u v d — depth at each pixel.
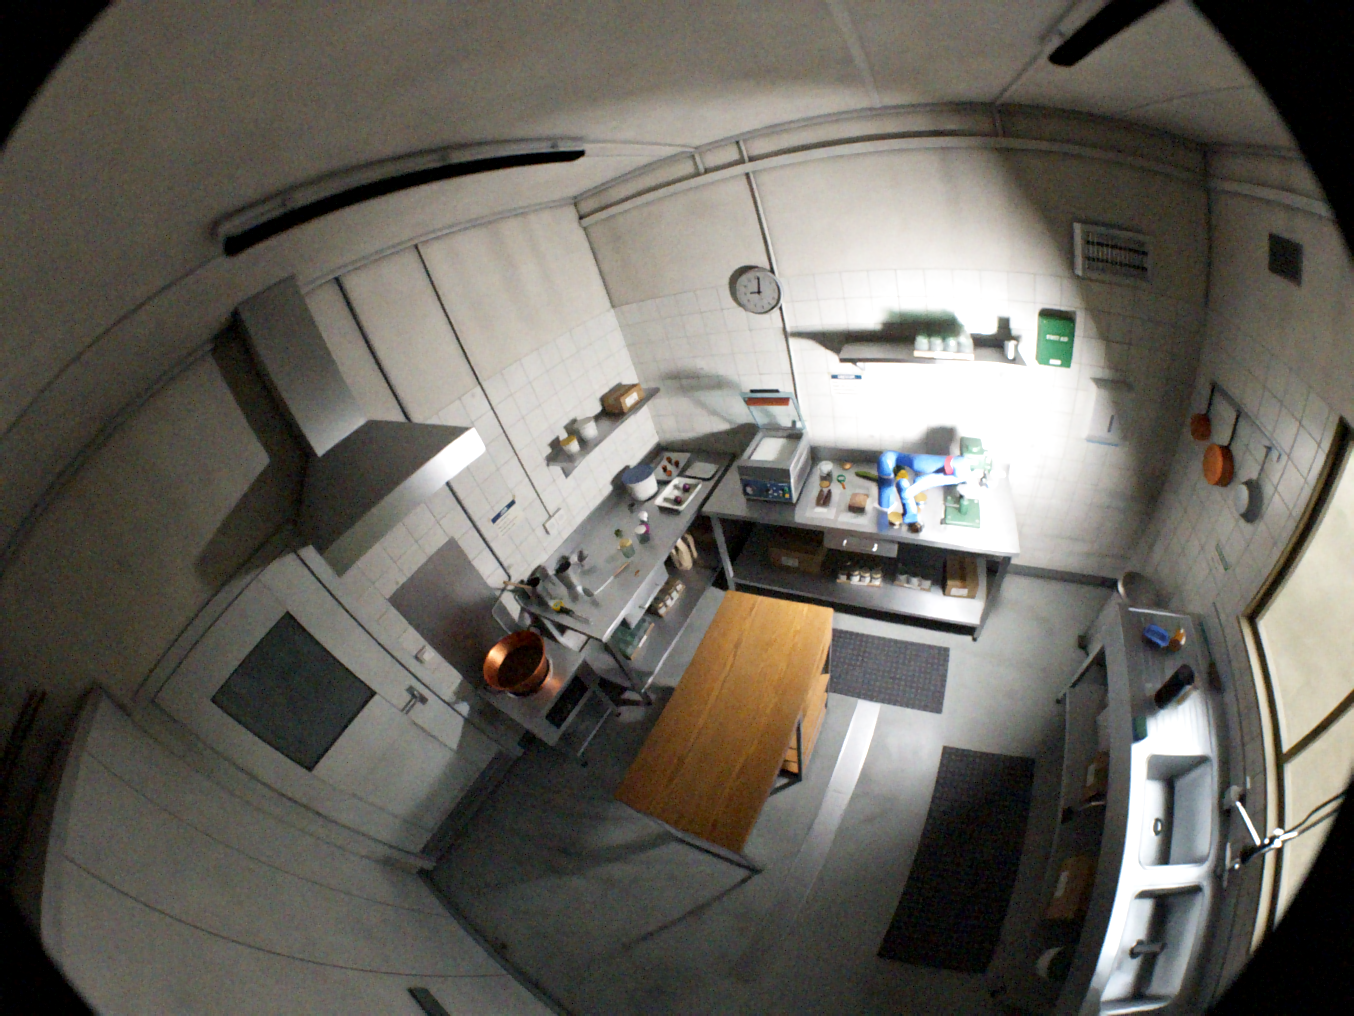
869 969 0.975
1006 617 2.121
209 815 0.730
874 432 2.382
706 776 1.265
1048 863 0.877
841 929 1.200
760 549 3.154
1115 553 1.690
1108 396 1.236
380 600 1.728
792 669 1.494
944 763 1.654
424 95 0.455
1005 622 2.100
